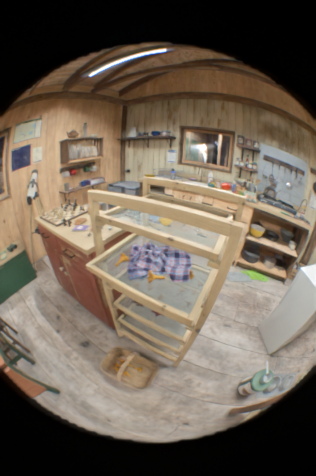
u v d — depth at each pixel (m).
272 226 1.939
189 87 1.530
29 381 0.274
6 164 1.018
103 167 2.455
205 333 1.193
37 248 1.831
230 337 1.129
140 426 0.428
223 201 1.693
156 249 0.733
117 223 0.553
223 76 1.118
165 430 0.388
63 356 0.876
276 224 1.889
